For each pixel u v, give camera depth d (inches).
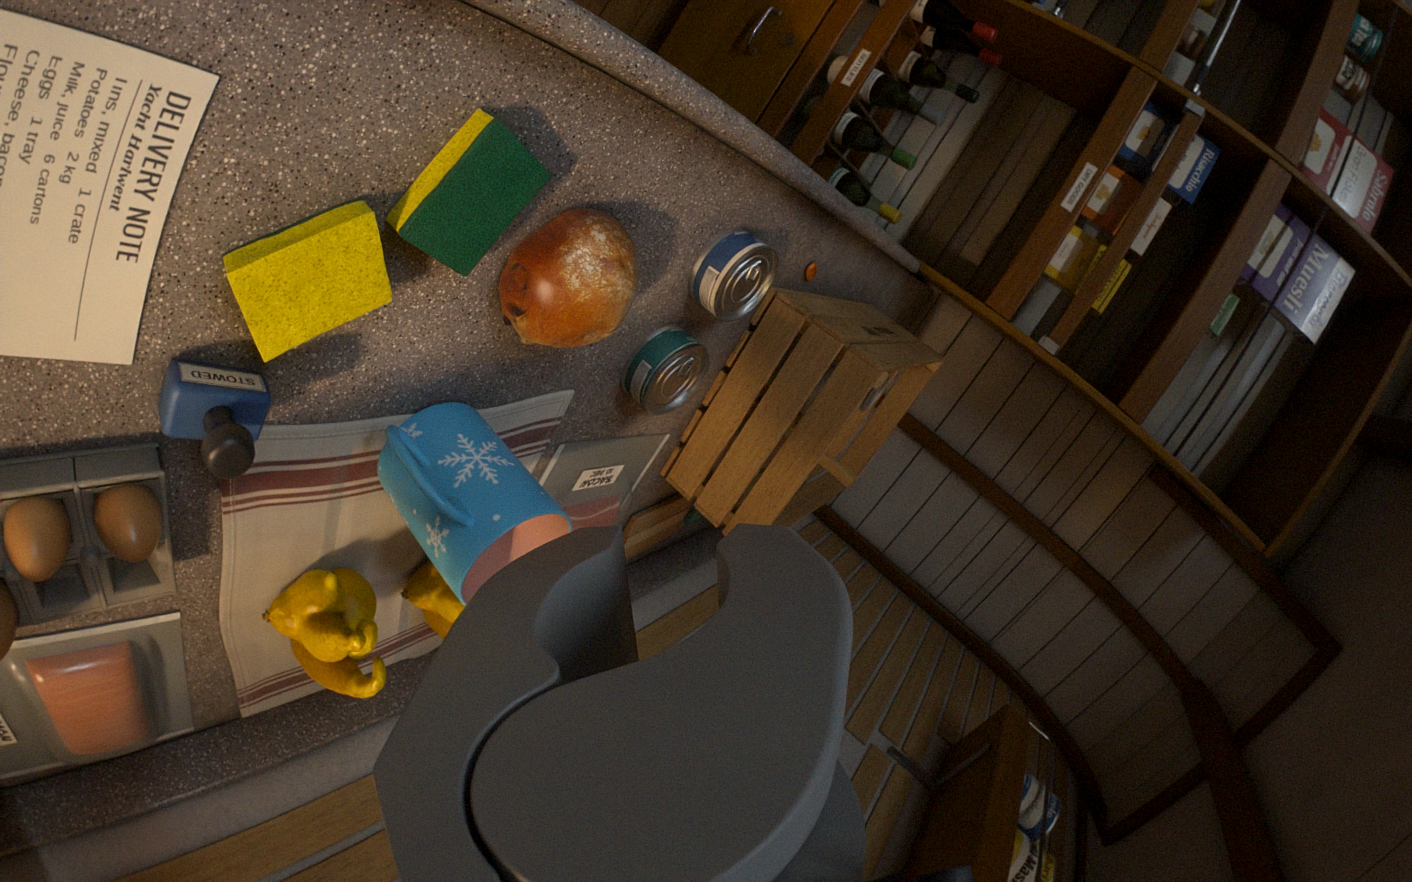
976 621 51.85
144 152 5.68
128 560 7.37
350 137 8.78
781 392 26.62
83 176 4.95
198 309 8.24
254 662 14.81
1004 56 41.97
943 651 48.73
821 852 2.48
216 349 9.04
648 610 35.32
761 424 27.39
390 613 19.82
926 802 31.28
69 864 6.60
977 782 28.02
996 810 24.09
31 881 4.91
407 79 8.85
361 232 9.48
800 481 26.65
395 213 10.45
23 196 4.13
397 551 17.94
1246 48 31.78
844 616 3.90
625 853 2.08
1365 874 9.27
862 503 57.33
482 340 15.27
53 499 6.27
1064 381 43.47
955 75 47.48
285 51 6.69
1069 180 32.83
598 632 5.25
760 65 43.62
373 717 19.43
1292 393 34.62
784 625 3.81
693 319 23.16
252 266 8.04
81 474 6.81
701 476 29.62
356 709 19.23
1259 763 23.42
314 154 8.42
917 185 51.03
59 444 6.63
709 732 2.86
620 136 13.97
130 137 5.32
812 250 26.95
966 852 22.00
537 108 11.56
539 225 14.10
